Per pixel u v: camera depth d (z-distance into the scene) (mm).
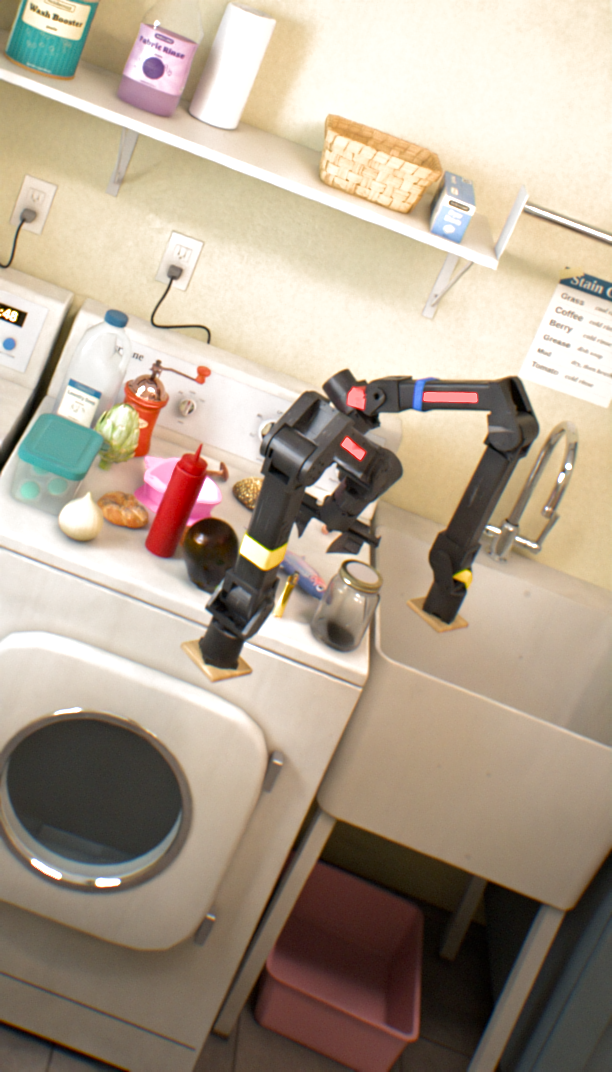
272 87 2877
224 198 2949
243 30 2718
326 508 2415
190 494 2434
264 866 2499
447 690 2523
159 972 2577
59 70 2675
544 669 3020
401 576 3000
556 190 2878
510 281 2938
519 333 2966
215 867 2461
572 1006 2656
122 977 2587
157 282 3013
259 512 2153
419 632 3024
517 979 2705
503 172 2879
